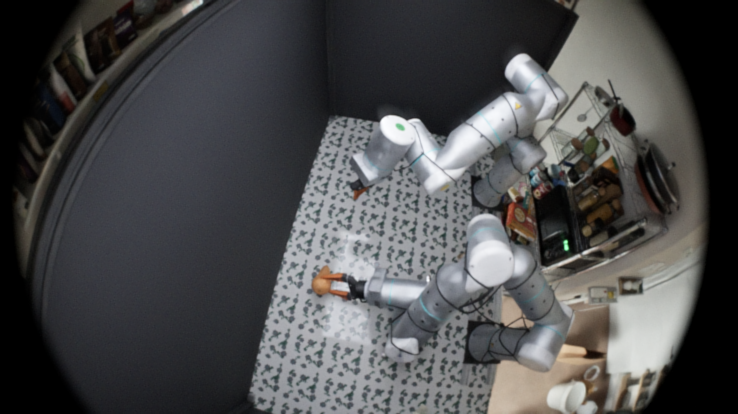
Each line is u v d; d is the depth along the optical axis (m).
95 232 0.194
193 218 0.411
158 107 0.270
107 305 0.209
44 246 0.097
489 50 0.873
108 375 0.176
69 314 0.134
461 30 0.832
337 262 1.044
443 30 0.853
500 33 0.788
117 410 0.162
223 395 0.555
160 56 0.222
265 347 0.864
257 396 0.767
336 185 1.210
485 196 1.140
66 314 0.128
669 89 0.478
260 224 0.742
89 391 0.120
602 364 1.500
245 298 0.697
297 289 0.981
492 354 0.734
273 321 0.914
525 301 0.529
